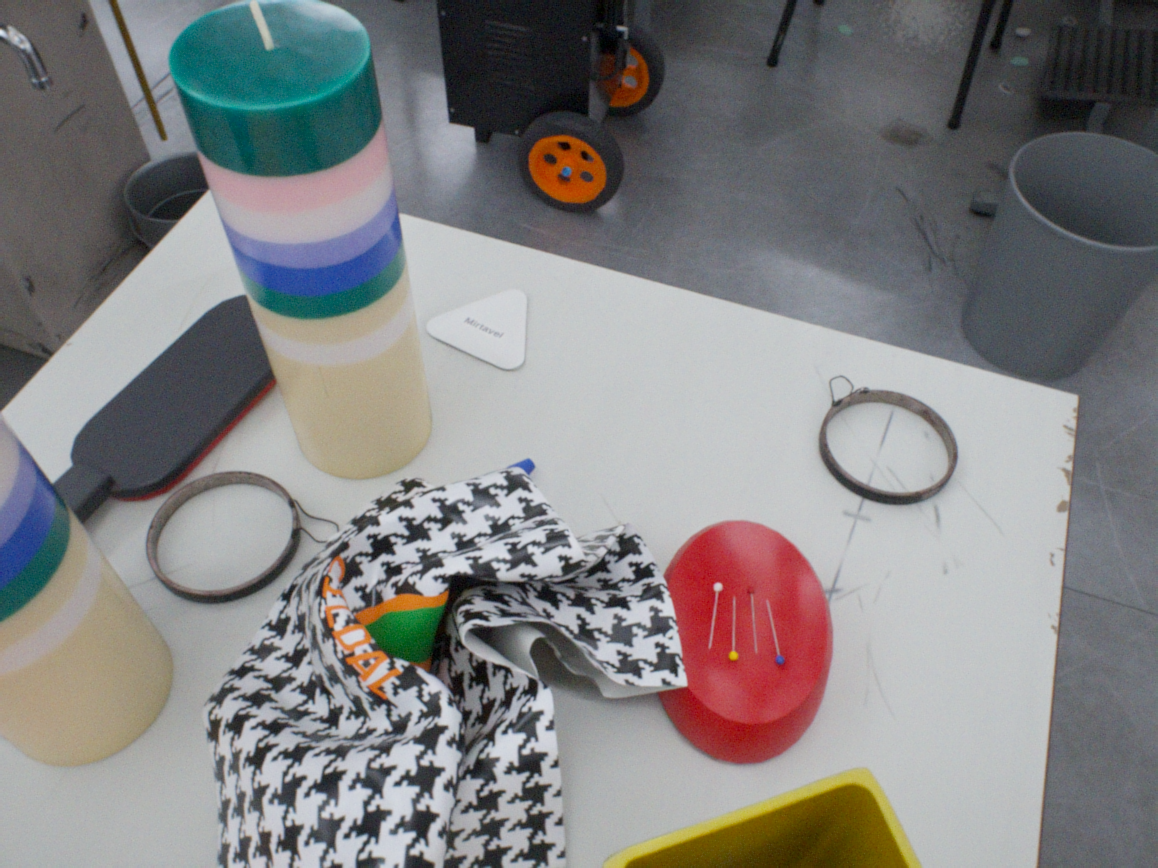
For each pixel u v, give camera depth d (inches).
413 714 13.56
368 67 12.77
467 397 19.54
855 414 19.54
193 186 68.15
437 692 13.42
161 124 60.38
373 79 13.05
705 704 14.72
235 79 12.32
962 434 19.31
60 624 12.62
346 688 14.01
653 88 80.94
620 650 15.19
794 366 20.25
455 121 75.40
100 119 61.71
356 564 14.55
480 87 72.38
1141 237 64.81
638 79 81.55
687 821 14.77
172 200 68.17
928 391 19.94
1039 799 15.11
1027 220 59.53
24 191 57.77
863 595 17.13
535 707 13.30
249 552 17.32
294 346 15.46
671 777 15.16
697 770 15.24
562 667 16.19
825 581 17.28
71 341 20.15
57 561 12.23
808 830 12.64
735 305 21.25
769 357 20.38
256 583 16.65
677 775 15.18
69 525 12.60
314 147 12.63
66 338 64.48
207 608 16.66
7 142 55.64
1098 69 83.27
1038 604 17.11
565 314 20.96
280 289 14.46
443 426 19.09
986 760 15.45
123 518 17.67
